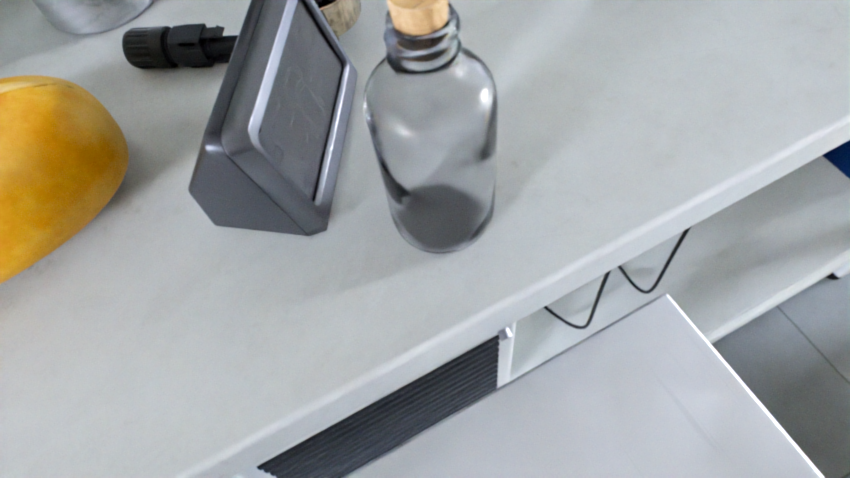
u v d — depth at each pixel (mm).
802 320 961
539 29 272
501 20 278
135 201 244
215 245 229
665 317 259
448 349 212
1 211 195
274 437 196
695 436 234
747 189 236
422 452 240
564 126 243
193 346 209
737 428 234
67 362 210
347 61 250
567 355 255
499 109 250
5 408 204
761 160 226
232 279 221
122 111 271
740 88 244
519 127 245
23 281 229
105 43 296
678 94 245
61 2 281
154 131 263
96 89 280
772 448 229
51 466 192
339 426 533
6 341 217
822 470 849
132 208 242
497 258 215
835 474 845
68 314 220
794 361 929
